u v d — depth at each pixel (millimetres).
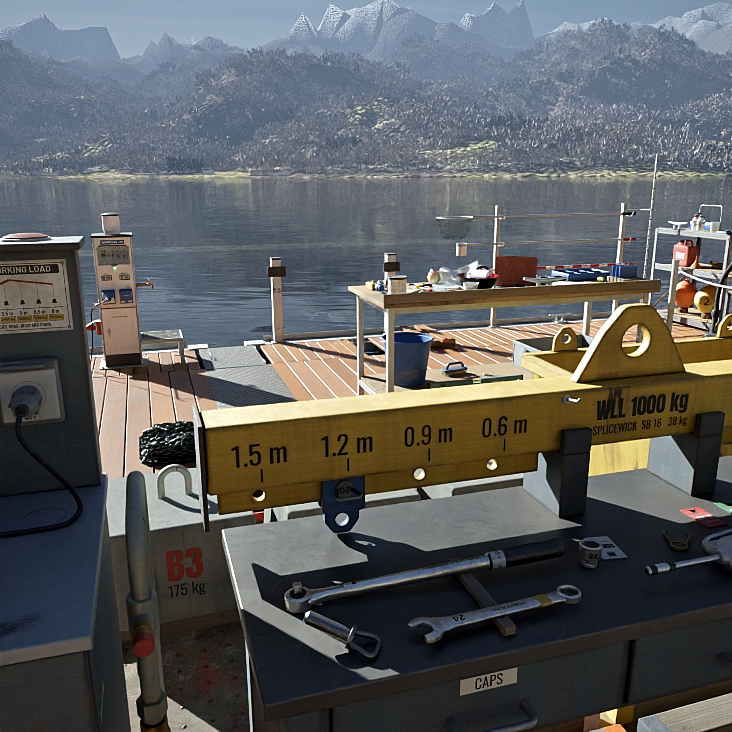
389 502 2367
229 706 1988
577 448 1333
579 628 1030
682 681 1136
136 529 947
